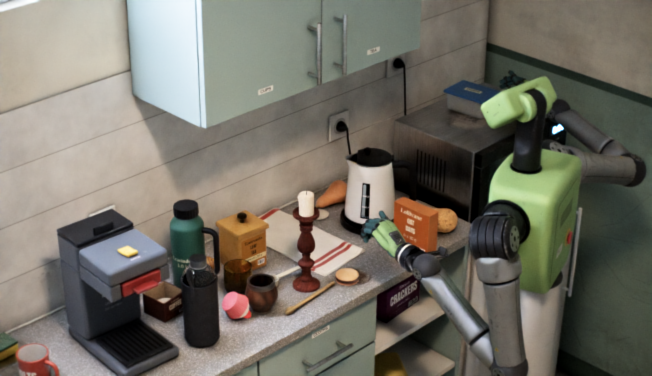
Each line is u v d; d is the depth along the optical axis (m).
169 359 2.901
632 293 4.019
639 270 3.965
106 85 2.975
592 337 4.218
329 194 3.615
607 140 3.403
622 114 3.809
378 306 3.522
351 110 3.711
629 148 3.833
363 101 3.738
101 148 3.033
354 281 3.227
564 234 2.952
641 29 3.649
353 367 3.311
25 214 2.923
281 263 3.331
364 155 3.443
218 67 2.823
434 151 3.616
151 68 2.945
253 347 2.967
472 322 2.917
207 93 2.826
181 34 2.805
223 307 3.056
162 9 2.829
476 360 3.759
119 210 3.150
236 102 2.907
